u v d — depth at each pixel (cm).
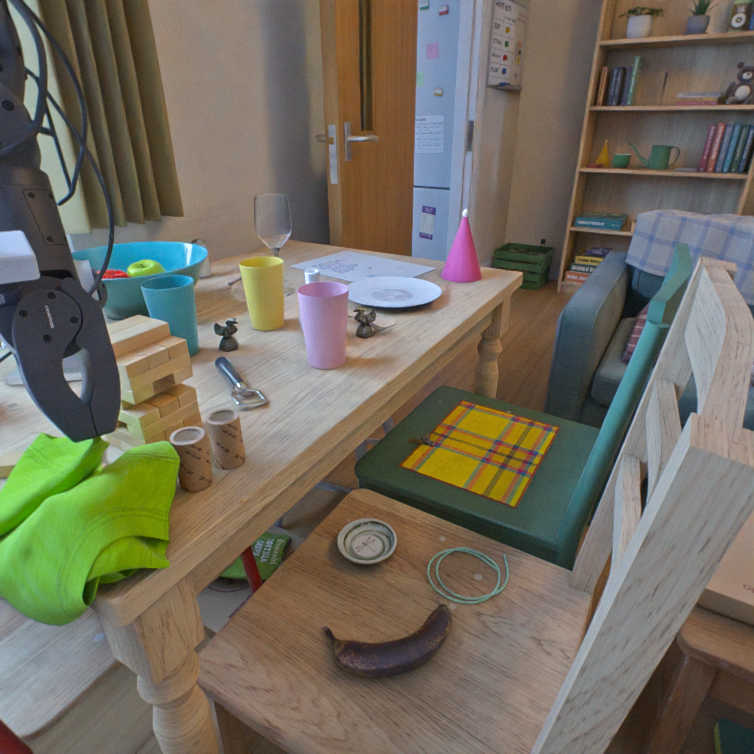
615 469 66.0
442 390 131.6
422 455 106.3
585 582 75.4
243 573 125.4
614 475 66.4
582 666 32.6
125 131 108.0
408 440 111.2
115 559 40.2
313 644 68.7
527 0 312.9
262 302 86.7
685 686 77.3
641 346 66.2
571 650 67.8
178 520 47.9
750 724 89.8
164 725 54.3
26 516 44.5
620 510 57.0
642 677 30.6
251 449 58.0
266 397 67.9
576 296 154.7
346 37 143.7
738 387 29.2
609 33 297.4
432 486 97.7
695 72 289.0
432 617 69.1
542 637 69.5
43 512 41.7
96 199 108.5
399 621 71.8
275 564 128.7
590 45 311.0
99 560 39.9
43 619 41.0
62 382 39.3
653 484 44.5
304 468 58.6
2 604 74.5
